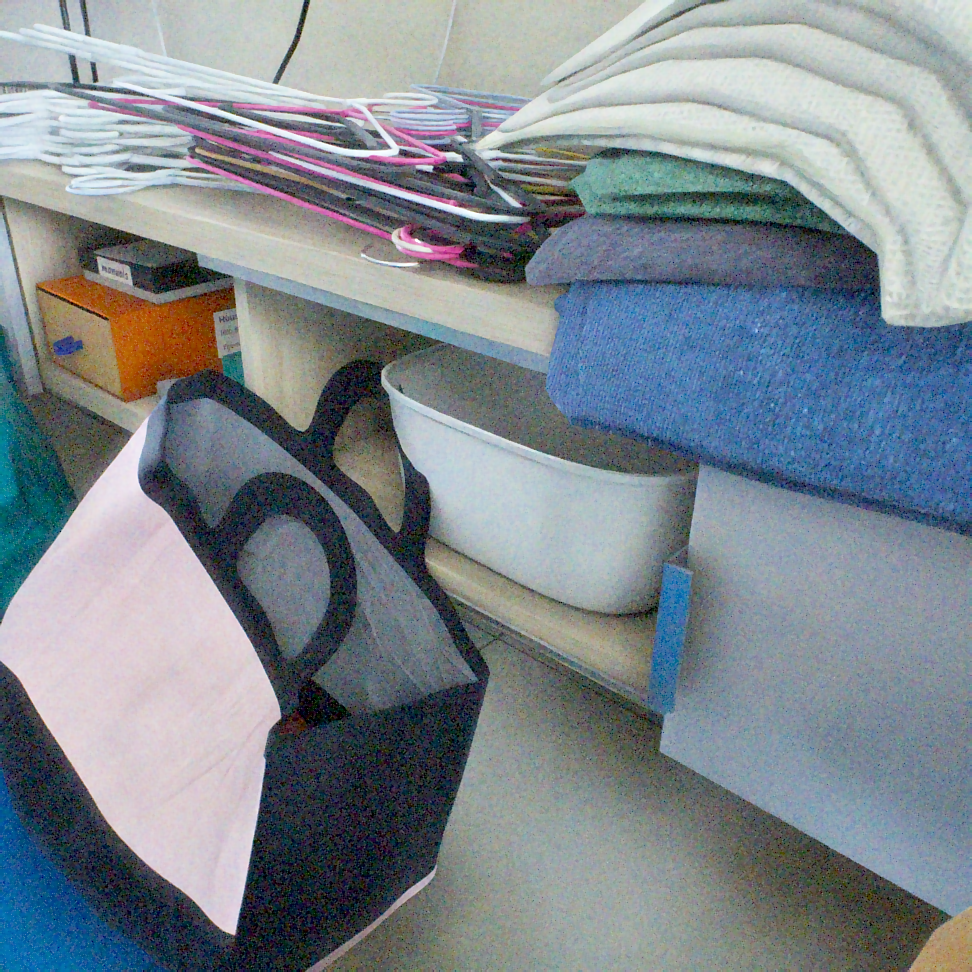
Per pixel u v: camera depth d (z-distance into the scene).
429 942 0.657
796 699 0.506
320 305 0.826
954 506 0.362
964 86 0.324
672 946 0.657
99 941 0.642
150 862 0.584
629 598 0.646
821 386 0.393
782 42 0.387
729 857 0.727
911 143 0.338
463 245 0.575
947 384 0.363
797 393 0.399
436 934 0.663
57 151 0.948
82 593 0.713
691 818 0.762
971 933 0.314
